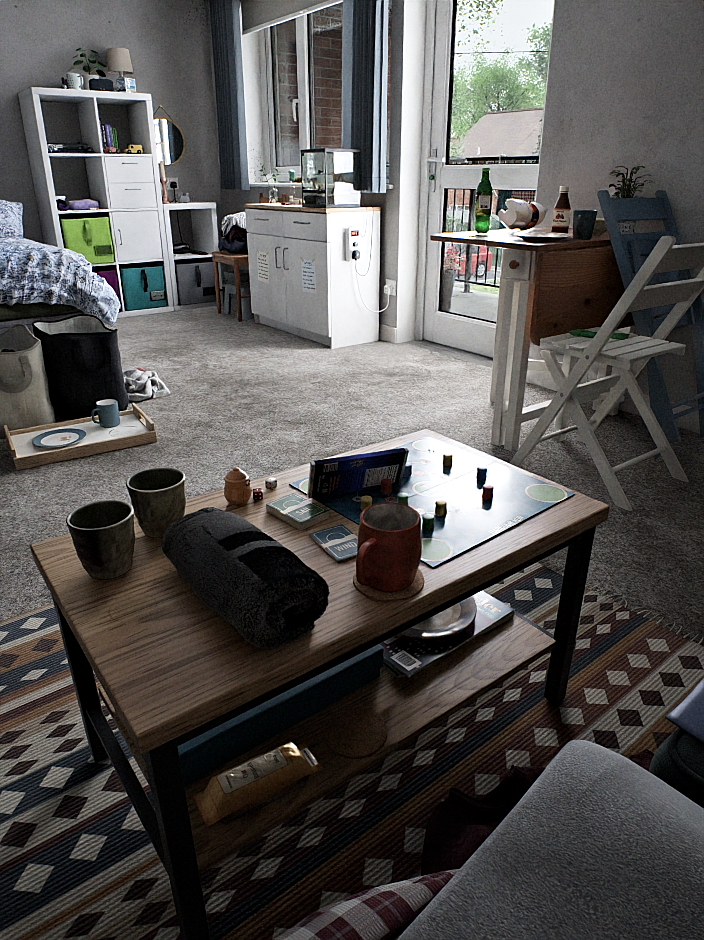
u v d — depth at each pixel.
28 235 4.494
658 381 2.206
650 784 0.452
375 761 0.942
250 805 0.840
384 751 0.948
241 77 4.365
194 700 0.664
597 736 1.160
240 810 0.833
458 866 0.875
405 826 0.998
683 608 1.516
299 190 4.349
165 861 0.805
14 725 1.179
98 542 0.819
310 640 0.752
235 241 4.419
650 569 1.669
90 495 2.055
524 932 0.369
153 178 4.498
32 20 4.089
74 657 1.006
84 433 2.430
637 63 2.398
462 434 2.548
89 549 0.822
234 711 0.714
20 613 1.494
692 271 2.437
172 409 2.818
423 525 0.979
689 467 2.261
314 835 0.984
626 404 2.788
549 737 1.159
